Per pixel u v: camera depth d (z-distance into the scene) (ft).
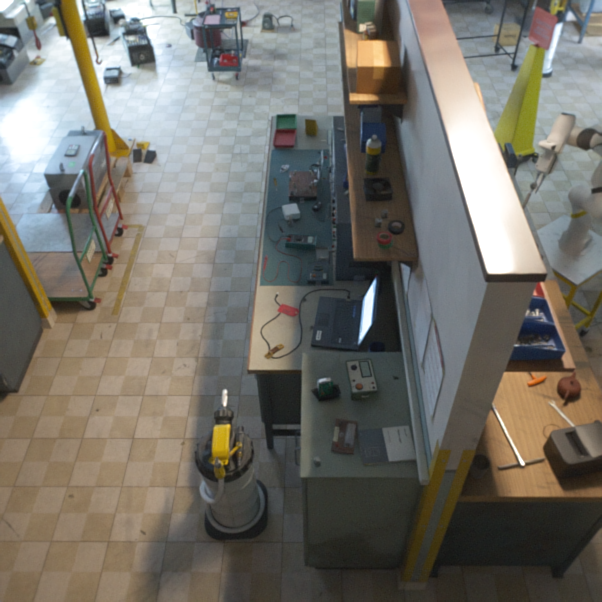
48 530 10.375
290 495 10.772
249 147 18.746
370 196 8.645
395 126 10.059
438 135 6.565
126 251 15.405
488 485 7.706
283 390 10.293
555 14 20.387
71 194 11.916
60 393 12.363
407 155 8.762
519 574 9.787
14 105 20.753
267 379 9.886
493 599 9.527
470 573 9.806
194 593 9.637
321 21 25.512
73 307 14.052
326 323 10.007
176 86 21.593
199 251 15.375
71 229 12.117
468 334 5.294
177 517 10.512
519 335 6.077
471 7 26.406
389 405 8.175
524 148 17.516
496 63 22.596
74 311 13.962
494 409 8.436
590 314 12.790
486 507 7.987
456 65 7.023
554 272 11.244
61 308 14.033
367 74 8.589
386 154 9.479
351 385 8.179
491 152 5.741
